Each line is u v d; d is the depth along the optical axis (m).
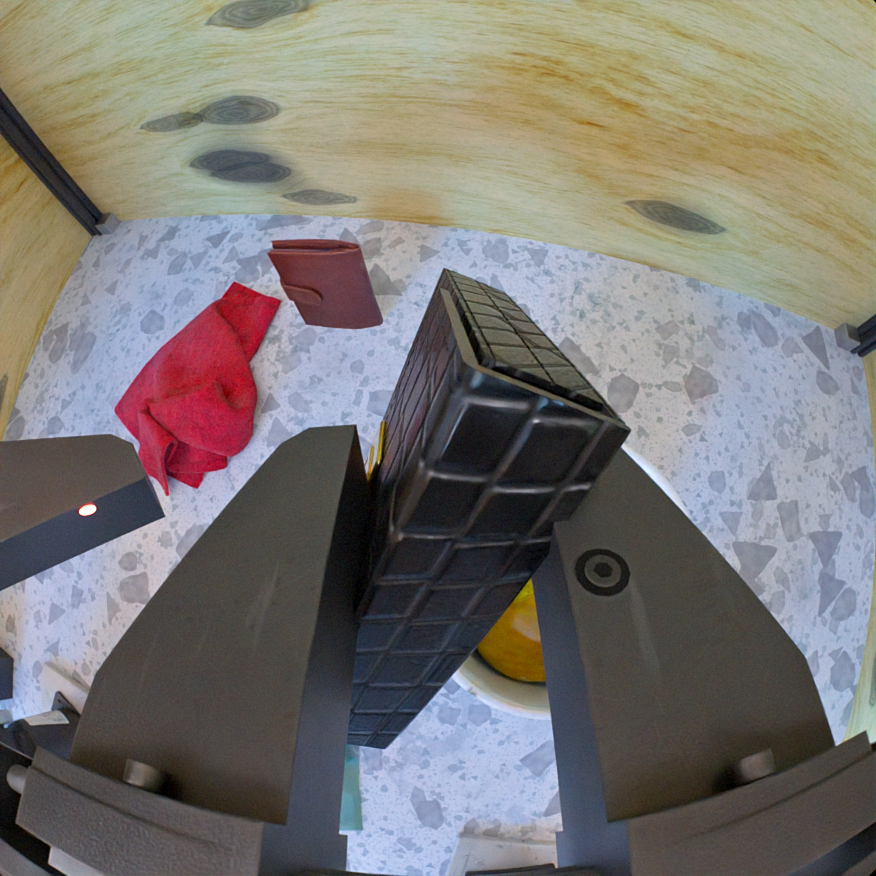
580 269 0.484
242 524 0.070
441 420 0.059
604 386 0.442
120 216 0.552
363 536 0.091
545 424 0.059
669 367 0.445
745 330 0.455
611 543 0.063
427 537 0.067
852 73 0.156
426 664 0.085
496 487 0.063
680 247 0.436
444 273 0.130
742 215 0.357
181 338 0.467
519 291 0.478
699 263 0.449
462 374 0.056
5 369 0.453
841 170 0.246
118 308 0.509
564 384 0.066
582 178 0.388
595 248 0.483
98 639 0.385
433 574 0.071
